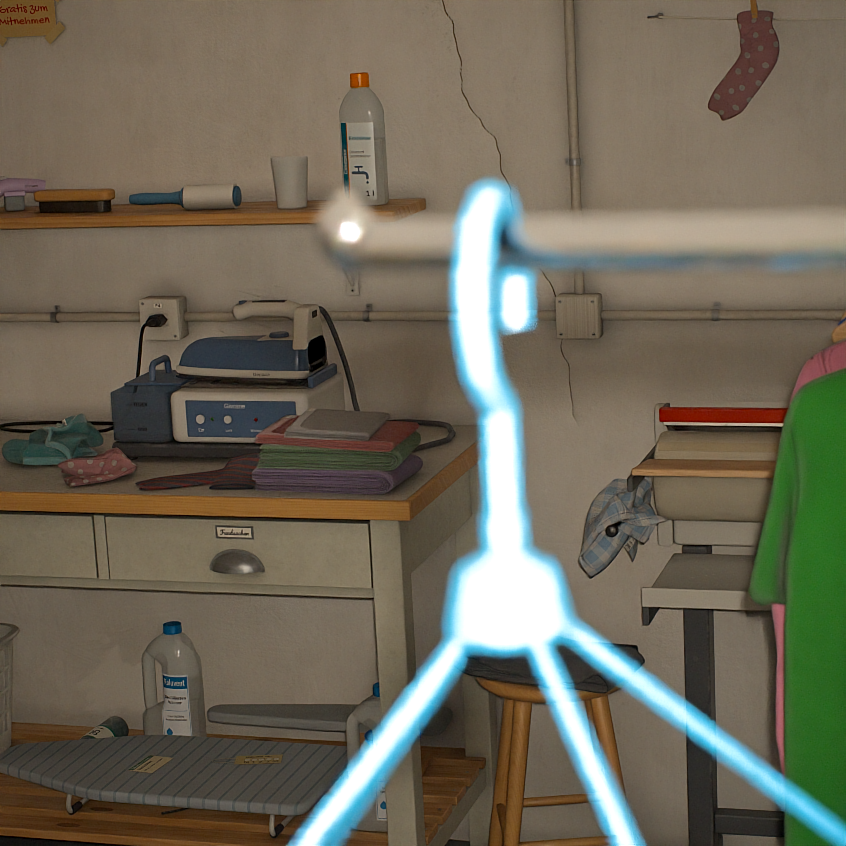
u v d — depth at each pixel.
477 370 0.485
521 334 4.216
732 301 4.081
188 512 3.805
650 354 4.150
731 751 0.559
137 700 4.632
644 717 4.310
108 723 4.486
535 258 0.490
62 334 4.494
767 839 4.293
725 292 4.081
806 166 3.987
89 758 4.204
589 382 4.200
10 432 4.432
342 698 4.490
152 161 4.354
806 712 2.159
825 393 2.095
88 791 4.044
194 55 4.279
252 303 4.075
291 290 4.329
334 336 4.177
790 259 0.474
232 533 3.821
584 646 0.528
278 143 4.269
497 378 0.490
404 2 4.138
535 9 4.068
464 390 4.272
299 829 4.031
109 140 4.371
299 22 4.204
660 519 3.760
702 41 3.994
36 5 4.350
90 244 4.432
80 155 4.396
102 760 4.189
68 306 4.476
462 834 4.476
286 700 4.527
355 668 4.467
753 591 2.155
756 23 3.862
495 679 3.943
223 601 4.518
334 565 3.780
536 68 4.094
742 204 4.035
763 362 4.088
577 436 4.229
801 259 0.474
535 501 4.280
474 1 4.097
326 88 4.219
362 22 4.170
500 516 0.506
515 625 0.502
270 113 4.261
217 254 4.358
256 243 4.329
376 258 0.501
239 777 4.065
